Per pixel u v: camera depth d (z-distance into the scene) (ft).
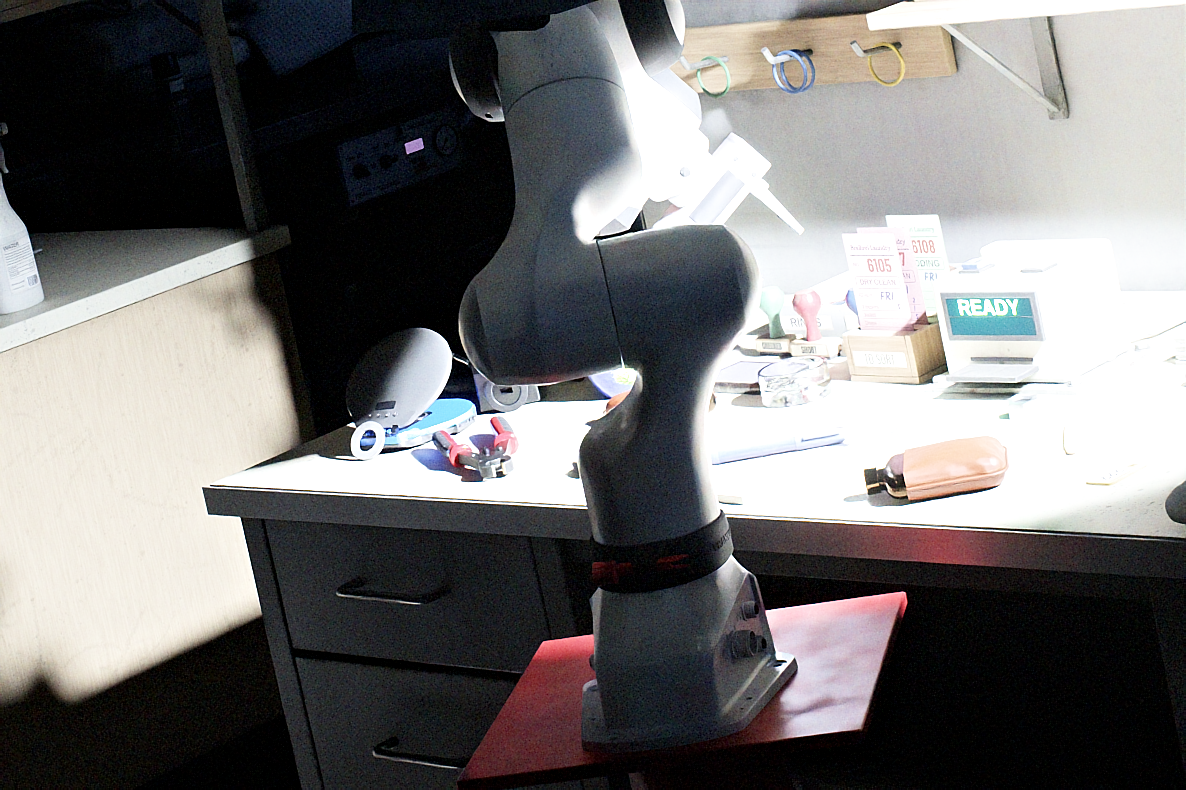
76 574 16.592
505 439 11.513
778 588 11.677
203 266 17.205
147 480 16.943
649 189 11.004
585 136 9.180
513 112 9.337
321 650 11.961
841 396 11.361
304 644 12.023
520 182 9.228
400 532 11.493
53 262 18.027
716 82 13.130
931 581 9.849
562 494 10.856
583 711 9.049
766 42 12.895
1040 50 12.012
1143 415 10.307
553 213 9.058
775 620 9.585
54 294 16.969
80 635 16.583
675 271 8.919
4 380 16.373
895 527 9.709
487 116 9.852
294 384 17.670
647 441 8.942
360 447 11.992
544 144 9.198
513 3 1.327
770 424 11.187
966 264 11.098
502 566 11.153
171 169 27.168
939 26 12.274
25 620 16.358
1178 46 11.625
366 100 25.931
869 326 11.498
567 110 9.229
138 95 25.298
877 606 9.512
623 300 8.906
